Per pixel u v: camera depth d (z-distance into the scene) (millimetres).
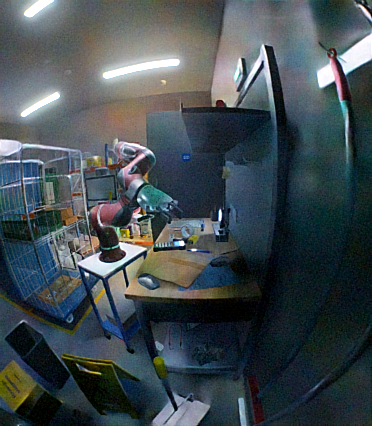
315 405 163
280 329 523
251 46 594
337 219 300
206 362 821
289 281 522
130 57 1641
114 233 1050
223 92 1641
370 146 173
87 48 1190
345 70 155
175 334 1101
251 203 821
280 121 435
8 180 1130
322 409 130
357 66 117
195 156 1797
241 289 633
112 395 498
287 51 333
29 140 2979
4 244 1081
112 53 1455
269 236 560
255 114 472
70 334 1126
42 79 1412
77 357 505
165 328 1371
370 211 195
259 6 316
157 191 616
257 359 677
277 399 350
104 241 1010
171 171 1846
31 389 305
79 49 1149
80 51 1196
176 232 1354
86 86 2141
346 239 225
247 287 641
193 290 649
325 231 346
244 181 936
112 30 1007
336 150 279
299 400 160
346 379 130
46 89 1729
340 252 235
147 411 581
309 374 263
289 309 489
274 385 420
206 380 842
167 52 1639
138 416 512
